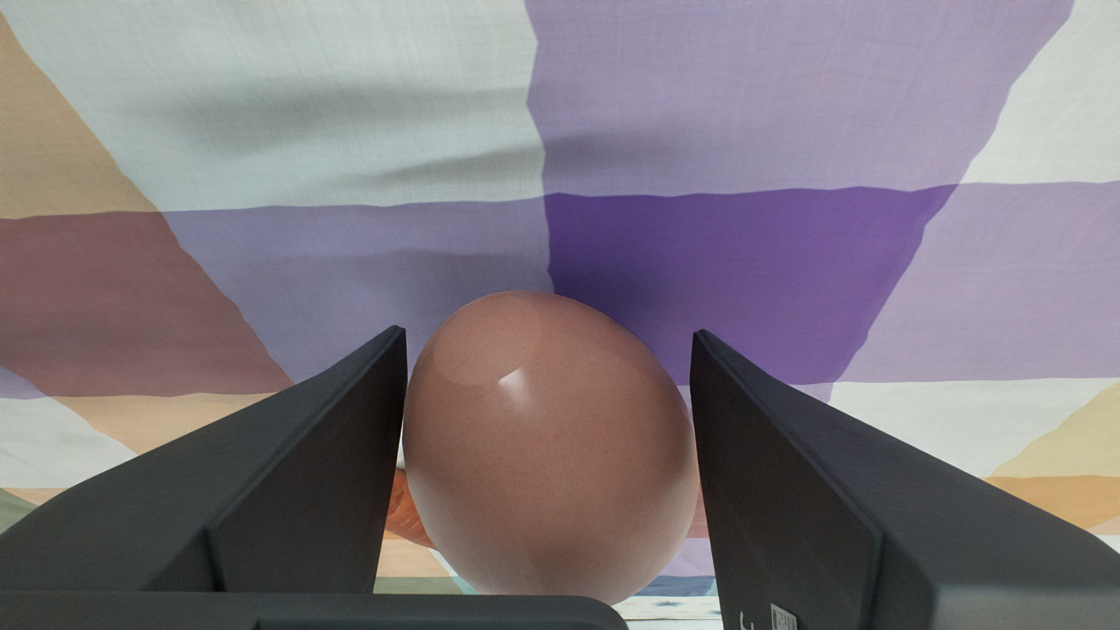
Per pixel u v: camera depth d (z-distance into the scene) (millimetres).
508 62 95
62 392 182
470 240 128
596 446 107
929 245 128
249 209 121
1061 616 57
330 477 92
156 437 207
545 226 124
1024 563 60
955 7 87
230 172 114
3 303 147
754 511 96
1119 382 173
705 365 120
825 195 117
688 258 132
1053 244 127
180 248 131
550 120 104
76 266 136
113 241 129
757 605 95
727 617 108
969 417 190
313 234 127
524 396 104
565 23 90
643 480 113
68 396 184
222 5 89
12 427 202
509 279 138
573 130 106
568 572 114
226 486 70
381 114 103
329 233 127
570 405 105
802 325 151
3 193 118
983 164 111
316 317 151
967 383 174
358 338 158
